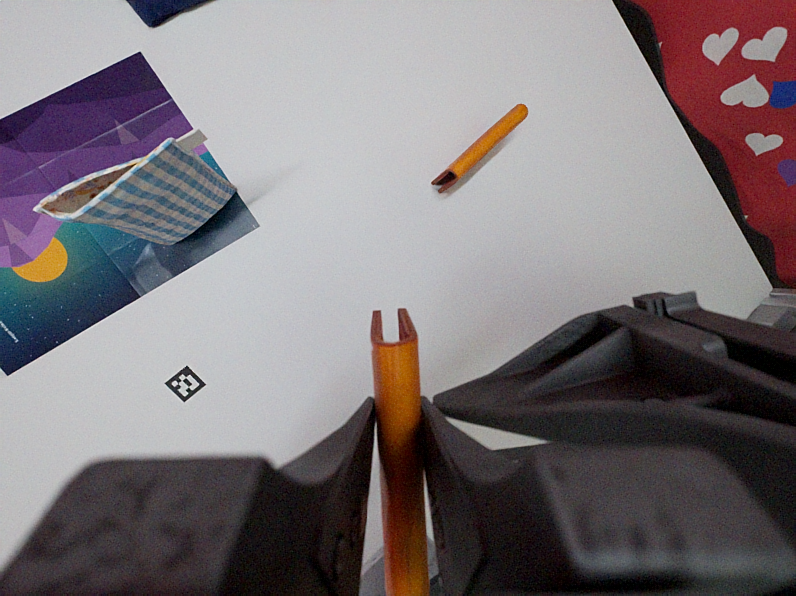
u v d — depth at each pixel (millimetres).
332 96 388
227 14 360
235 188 360
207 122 364
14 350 342
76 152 341
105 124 344
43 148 335
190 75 357
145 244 360
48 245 342
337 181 397
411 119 409
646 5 455
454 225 431
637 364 114
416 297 428
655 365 103
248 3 363
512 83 433
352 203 402
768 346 84
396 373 114
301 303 398
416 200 418
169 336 371
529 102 440
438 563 103
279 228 387
